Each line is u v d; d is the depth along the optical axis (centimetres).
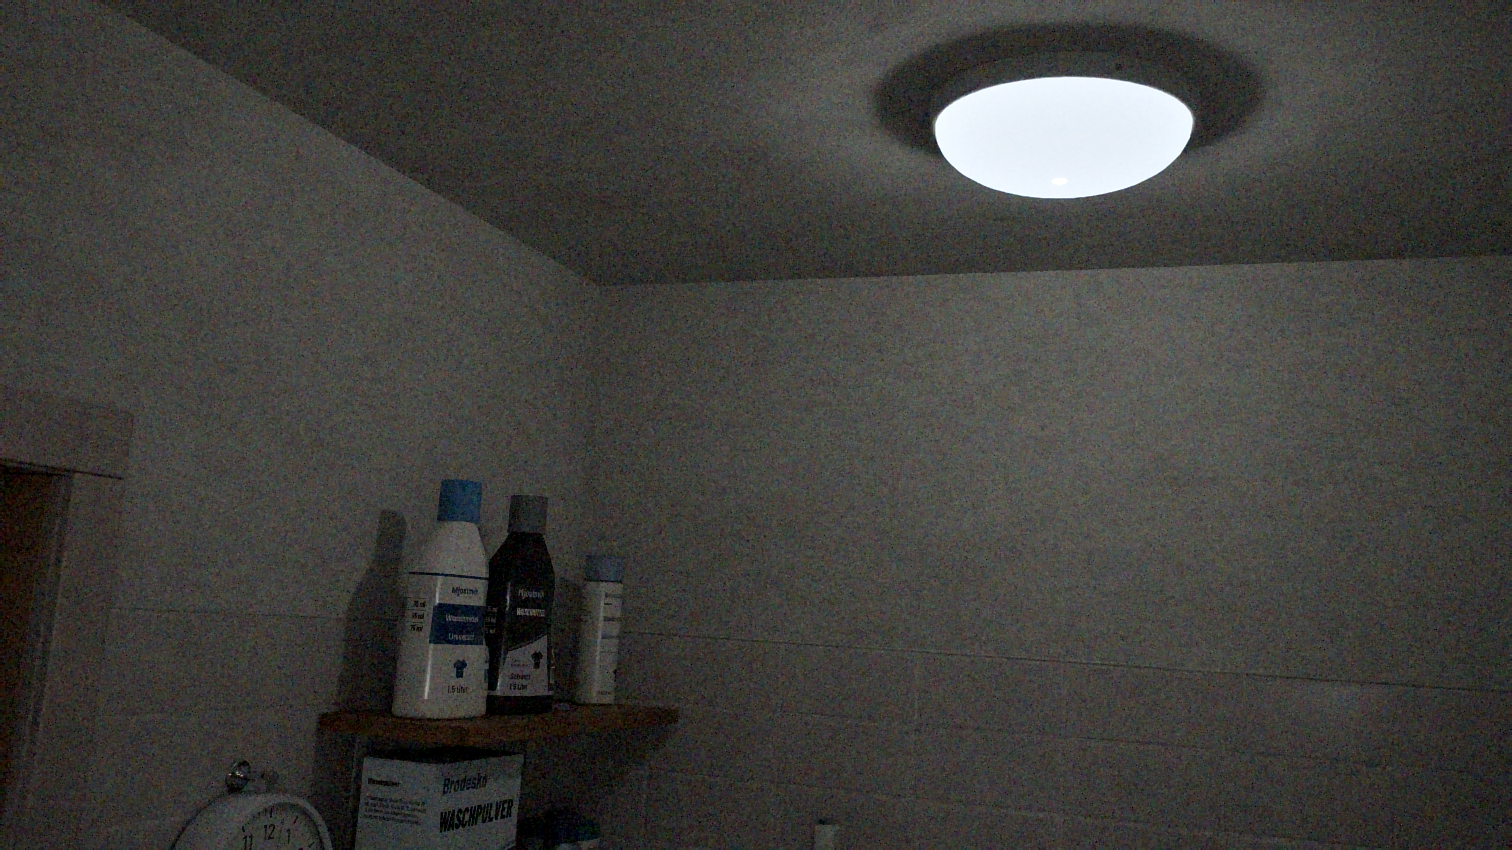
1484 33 110.0
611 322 210.9
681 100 134.9
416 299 166.5
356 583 155.8
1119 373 182.1
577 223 179.5
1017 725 179.0
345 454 153.7
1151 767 172.3
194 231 131.6
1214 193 152.1
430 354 169.4
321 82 136.2
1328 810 164.5
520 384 190.2
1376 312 172.0
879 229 173.6
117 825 123.1
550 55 126.1
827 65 124.3
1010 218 165.7
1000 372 187.8
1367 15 108.2
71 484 116.5
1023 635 180.9
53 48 116.0
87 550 117.8
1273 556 171.5
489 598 165.6
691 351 205.2
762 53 122.6
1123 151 123.3
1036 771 177.2
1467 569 163.6
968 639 183.3
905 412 191.7
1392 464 168.4
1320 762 165.7
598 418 208.9
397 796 146.3
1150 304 182.1
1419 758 161.9
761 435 198.9
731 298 204.3
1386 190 147.6
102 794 121.3
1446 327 168.8
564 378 202.2
